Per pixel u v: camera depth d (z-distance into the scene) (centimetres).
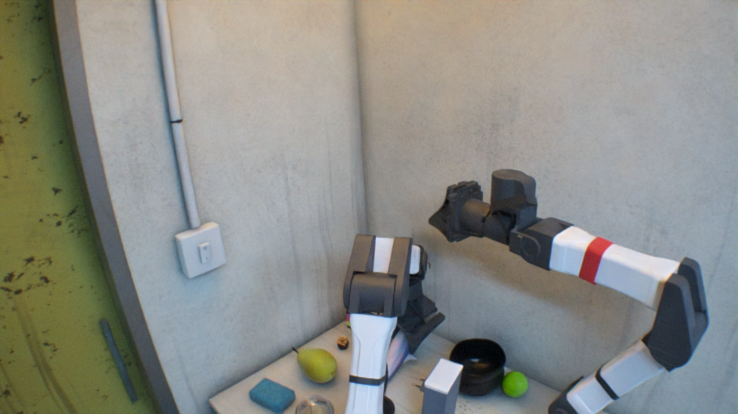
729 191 56.5
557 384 90.2
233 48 80.4
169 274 81.8
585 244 61.3
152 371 82.4
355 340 67.4
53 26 58.4
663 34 57.0
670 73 58.1
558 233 66.9
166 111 74.2
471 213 76.8
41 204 68.3
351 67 102.6
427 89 91.9
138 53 67.8
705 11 51.4
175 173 78.3
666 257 66.7
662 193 64.5
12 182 63.7
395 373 99.9
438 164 96.2
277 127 92.2
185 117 77.1
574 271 62.8
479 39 79.7
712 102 54.9
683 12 53.7
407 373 99.7
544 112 75.5
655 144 63.2
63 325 75.1
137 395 89.6
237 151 86.7
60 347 75.2
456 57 84.5
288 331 107.8
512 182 68.6
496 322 97.7
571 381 87.3
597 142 70.2
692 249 63.1
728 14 49.2
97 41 62.3
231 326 95.1
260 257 96.8
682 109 58.5
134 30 66.2
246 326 98.1
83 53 61.2
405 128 99.5
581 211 76.0
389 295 66.9
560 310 84.9
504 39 76.2
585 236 63.2
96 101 64.8
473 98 84.9
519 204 68.9
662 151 62.7
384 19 93.7
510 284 92.0
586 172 73.2
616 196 70.5
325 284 113.4
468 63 83.1
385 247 74.4
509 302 93.5
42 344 72.3
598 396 64.1
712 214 59.4
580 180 74.5
